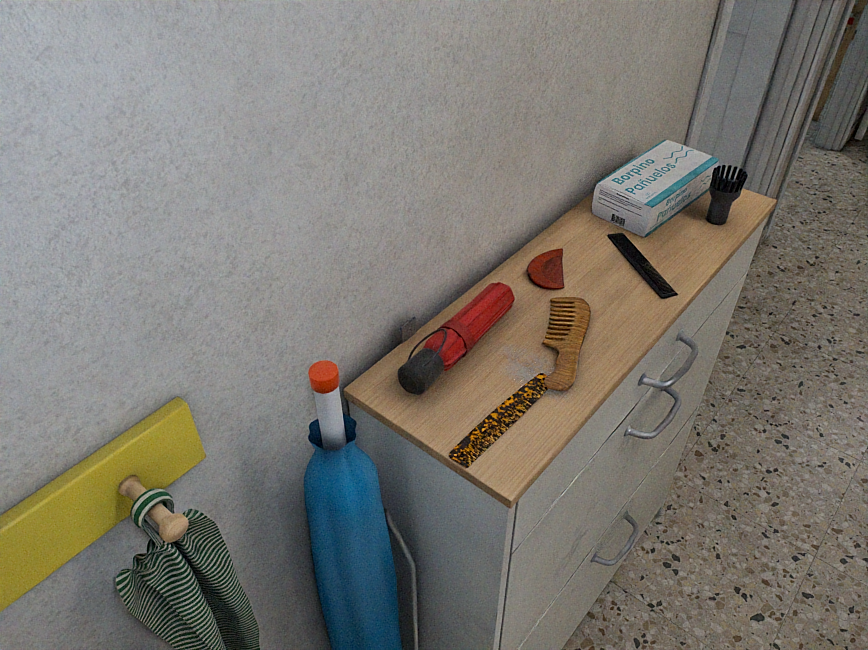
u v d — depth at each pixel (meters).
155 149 0.591
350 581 0.943
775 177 2.543
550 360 0.977
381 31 0.734
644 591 1.779
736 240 1.187
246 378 0.803
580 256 1.157
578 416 0.901
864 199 3.139
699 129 1.635
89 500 0.675
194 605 0.780
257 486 0.909
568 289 1.093
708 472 2.049
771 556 1.848
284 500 0.973
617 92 1.240
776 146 2.477
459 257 1.059
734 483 2.019
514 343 1.003
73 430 0.648
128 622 0.826
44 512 0.640
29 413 0.605
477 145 0.967
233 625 0.913
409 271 0.970
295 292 0.805
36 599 0.701
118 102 0.549
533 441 0.872
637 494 1.494
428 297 1.039
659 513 1.925
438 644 1.229
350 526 0.870
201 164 0.632
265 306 0.776
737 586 1.787
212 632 0.818
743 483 2.019
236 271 0.721
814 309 2.584
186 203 0.638
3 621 0.681
